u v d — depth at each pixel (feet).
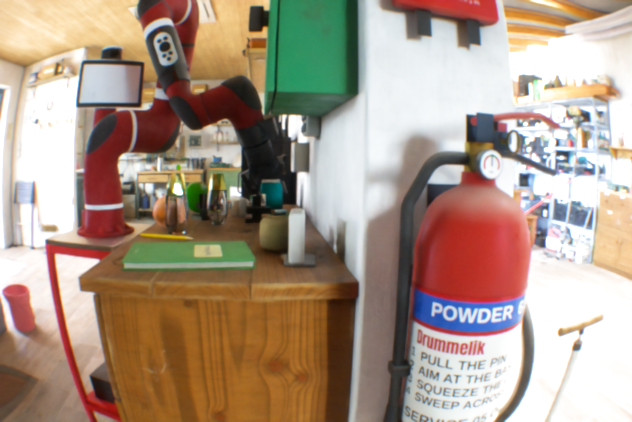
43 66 12.724
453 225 1.469
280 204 4.539
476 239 1.416
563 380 3.136
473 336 1.425
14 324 6.209
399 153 1.868
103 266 1.993
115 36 13.206
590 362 5.705
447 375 1.472
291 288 1.894
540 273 12.529
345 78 1.931
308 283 1.905
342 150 2.343
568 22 11.792
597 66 12.817
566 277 11.770
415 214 1.909
